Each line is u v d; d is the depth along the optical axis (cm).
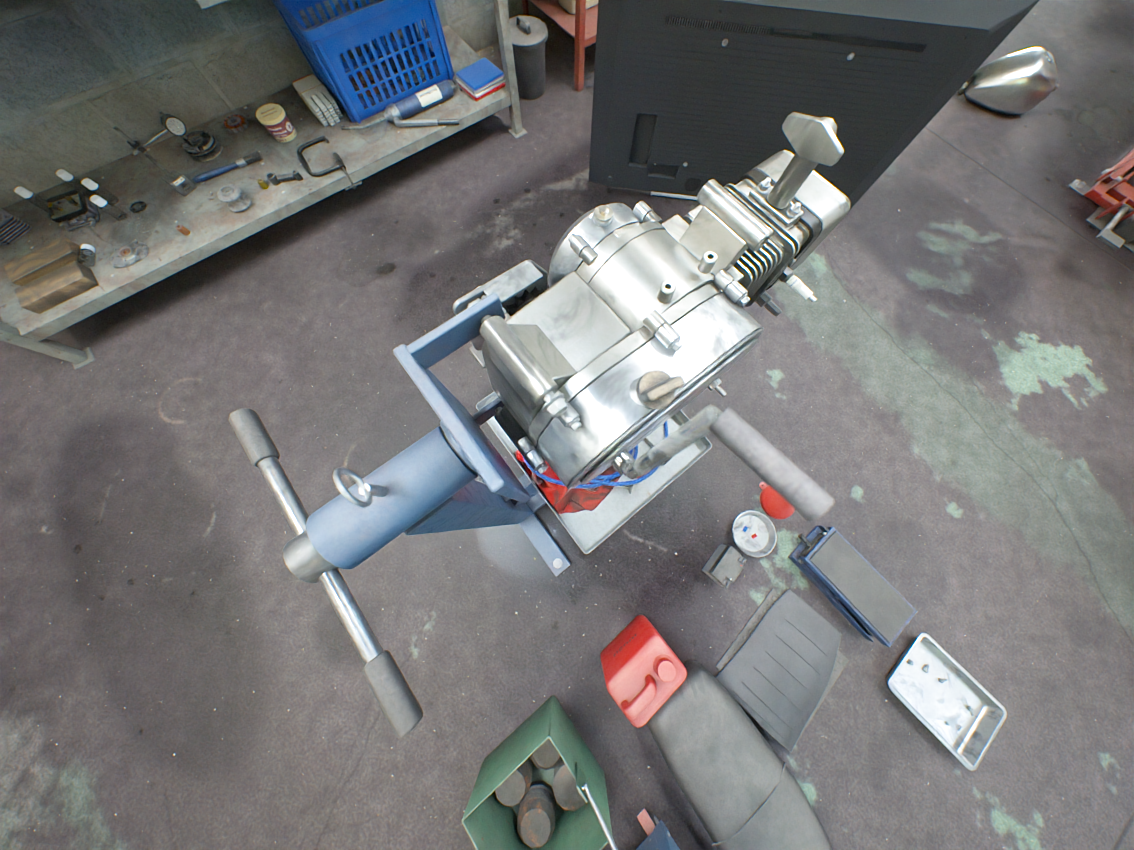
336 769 101.5
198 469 125.5
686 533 122.9
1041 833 100.9
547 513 123.8
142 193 138.9
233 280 148.8
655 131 138.6
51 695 105.1
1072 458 134.2
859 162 140.1
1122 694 111.5
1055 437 136.5
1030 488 130.4
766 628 112.2
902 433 135.6
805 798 96.4
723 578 111.1
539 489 75.3
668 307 33.4
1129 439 137.0
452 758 102.8
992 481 130.8
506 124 179.7
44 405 131.0
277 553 118.0
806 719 105.9
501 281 35.0
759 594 117.7
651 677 88.7
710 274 36.1
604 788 95.1
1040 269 160.3
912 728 107.6
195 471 125.2
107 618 111.3
